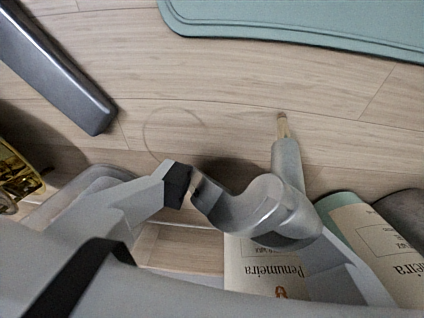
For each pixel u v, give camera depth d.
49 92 0.061
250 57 0.057
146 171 0.112
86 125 0.075
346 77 0.058
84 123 0.074
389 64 0.052
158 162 0.104
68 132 0.089
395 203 0.111
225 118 0.078
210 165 0.103
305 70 0.059
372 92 0.061
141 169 0.111
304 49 0.053
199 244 0.159
